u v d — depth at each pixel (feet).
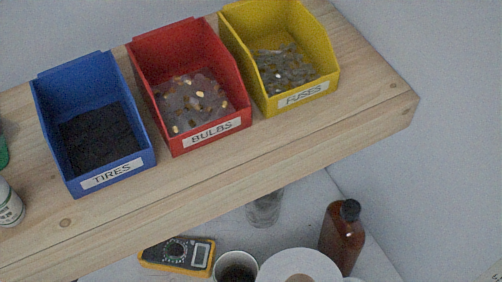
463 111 1.865
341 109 2.042
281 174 1.970
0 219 1.644
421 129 2.184
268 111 1.970
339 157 2.116
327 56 2.041
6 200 1.603
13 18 1.948
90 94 2.023
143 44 1.968
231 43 2.032
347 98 2.078
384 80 2.141
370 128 2.055
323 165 2.097
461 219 2.146
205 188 1.819
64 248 1.668
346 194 3.258
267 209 2.887
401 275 2.942
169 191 1.812
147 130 1.978
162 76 2.139
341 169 3.177
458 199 2.114
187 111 1.970
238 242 3.089
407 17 1.957
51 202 1.778
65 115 2.013
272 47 2.244
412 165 2.371
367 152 2.757
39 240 1.685
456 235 2.229
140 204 1.779
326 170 3.416
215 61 2.091
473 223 2.070
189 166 1.877
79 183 1.725
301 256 2.236
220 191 1.835
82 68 1.900
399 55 2.118
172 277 2.946
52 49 2.173
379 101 2.069
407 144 2.341
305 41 2.173
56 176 1.847
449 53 1.809
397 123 2.152
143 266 2.952
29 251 1.658
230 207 1.970
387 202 2.762
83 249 1.676
